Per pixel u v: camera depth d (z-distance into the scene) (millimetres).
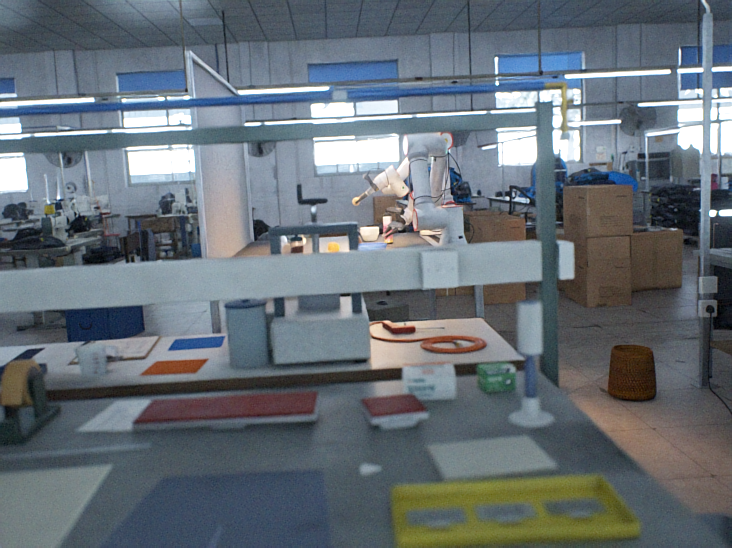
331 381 1957
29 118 14782
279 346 1999
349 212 15325
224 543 1057
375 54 14908
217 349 2287
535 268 1822
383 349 2173
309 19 12964
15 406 1625
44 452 1463
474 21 13916
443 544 1007
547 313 1845
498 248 1811
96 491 1264
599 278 6410
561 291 7329
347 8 12266
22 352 2389
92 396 1934
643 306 6364
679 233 7121
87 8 11326
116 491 1260
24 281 1771
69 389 1929
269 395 1628
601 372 4440
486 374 1690
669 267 7146
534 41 15012
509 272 1821
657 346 4984
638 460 3112
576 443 1365
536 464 1255
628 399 3884
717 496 2745
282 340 1997
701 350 4033
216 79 4006
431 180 4084
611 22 14748
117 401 1787
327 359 2011
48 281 1774
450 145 4466
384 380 2007
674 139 15415
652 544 993
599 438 1384
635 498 1131
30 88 14703
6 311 1779
